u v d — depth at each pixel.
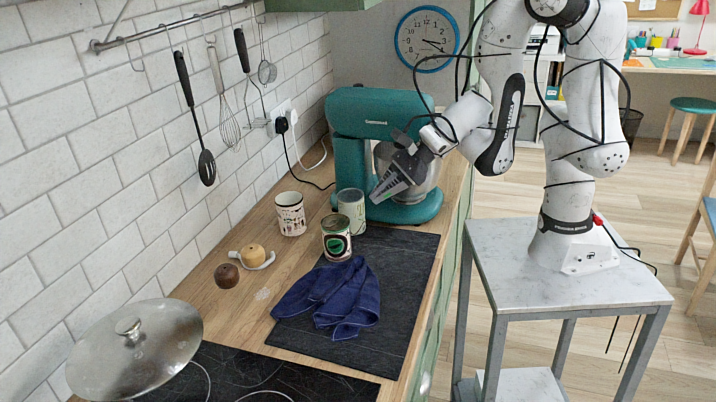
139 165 0.964
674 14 3.310
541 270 1.149
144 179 0.983
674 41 3.309
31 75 0.722
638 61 3.174
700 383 1.801
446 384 1.880
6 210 0.709
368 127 1.237
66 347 0.842
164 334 0.756
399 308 1.012
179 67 0.958
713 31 3.292
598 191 3.113
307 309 1.024
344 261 1.144
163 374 0.702
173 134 1.052
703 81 3.474
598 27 0.858
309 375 0.871
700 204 2.194
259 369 0.889
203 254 1.215
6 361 0.735
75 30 0.786
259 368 0.891
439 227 1.280
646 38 3.370
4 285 0.719
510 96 1.000
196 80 1.107
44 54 0.738
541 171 3.407
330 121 1.283
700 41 3.349
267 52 1.409
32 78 0.724
